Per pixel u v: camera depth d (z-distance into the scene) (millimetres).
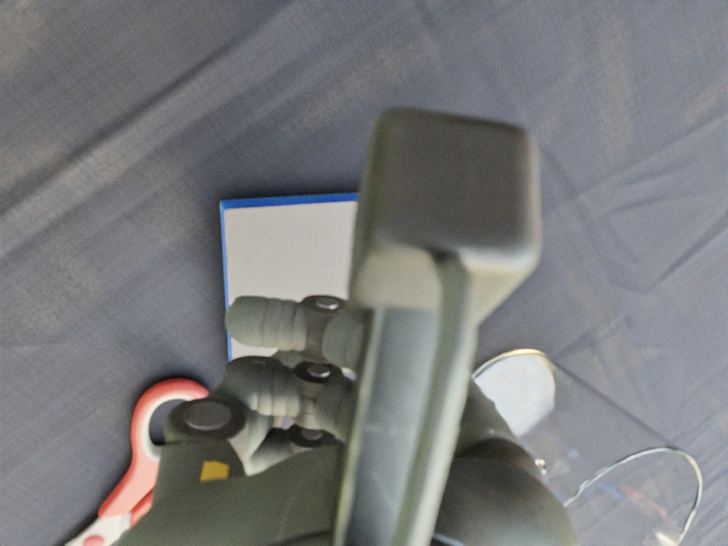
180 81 258
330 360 177
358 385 76
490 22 293
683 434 487
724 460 524
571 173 346
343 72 279
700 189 385
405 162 60
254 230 282
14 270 267
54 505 321
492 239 59
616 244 380
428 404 54
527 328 383
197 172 276
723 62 351
